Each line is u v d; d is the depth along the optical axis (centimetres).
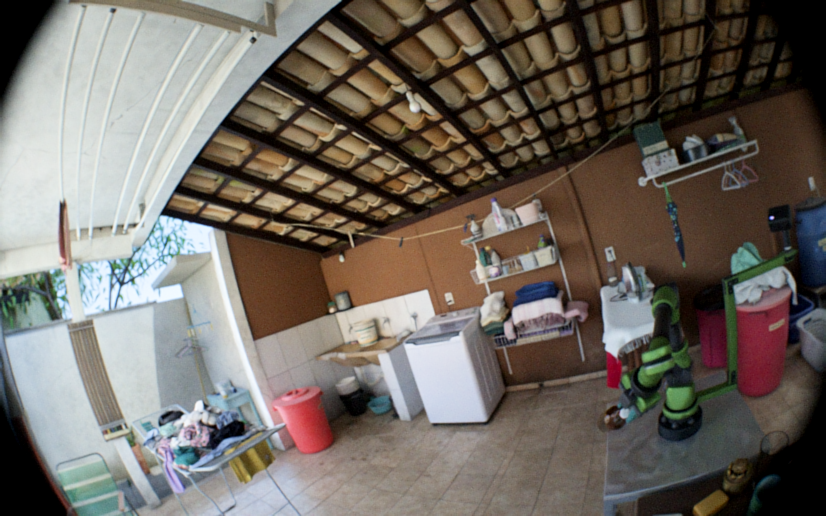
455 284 332.7
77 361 163.3
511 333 268.6
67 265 104.2
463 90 206.5
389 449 264.1
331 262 420.7
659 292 63.1
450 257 332.2
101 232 166.0
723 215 186.5
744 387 118.2
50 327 199.7
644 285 178.5
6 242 107.1
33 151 76.1
